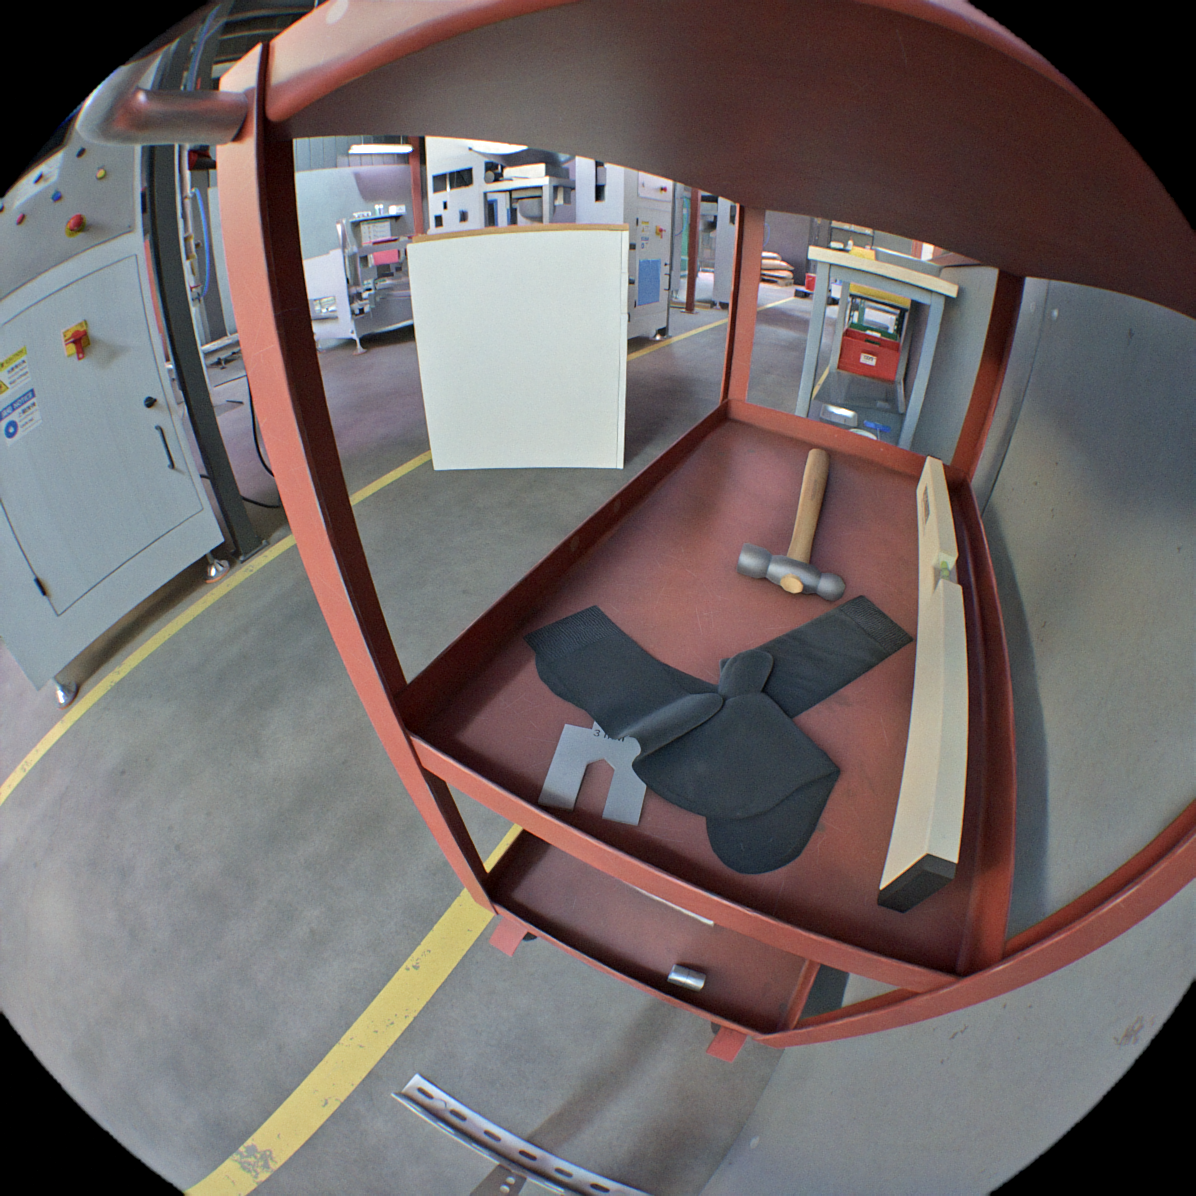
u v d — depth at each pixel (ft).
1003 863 0.695
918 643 1.271
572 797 0.969
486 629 1.236
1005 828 0.752
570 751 1.051
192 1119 0.909
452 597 3.835
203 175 8.607
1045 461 1.344
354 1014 1.648
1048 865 0.700
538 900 1.807
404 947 1.940
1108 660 0.746
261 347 0.477
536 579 1.371
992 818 0.827
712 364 9.150
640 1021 1.716
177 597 3.842
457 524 4.612
